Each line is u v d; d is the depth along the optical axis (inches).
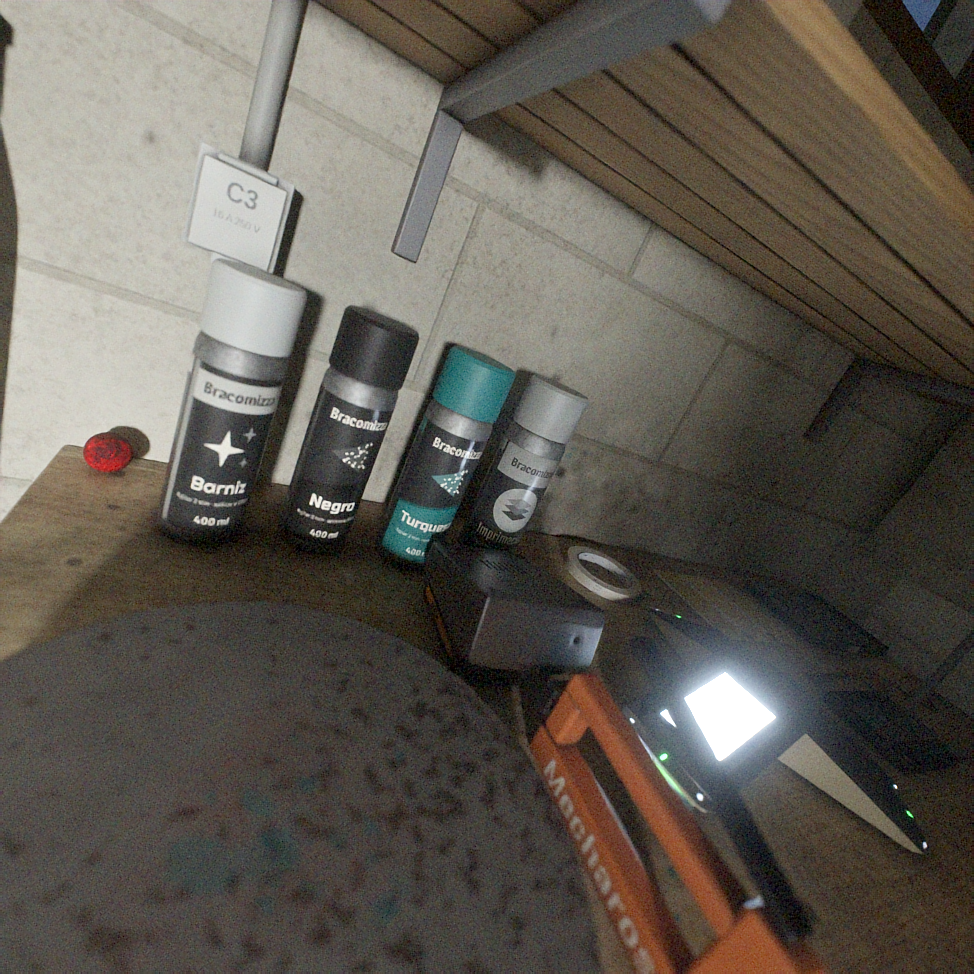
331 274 18.65
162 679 9.70
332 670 11.55
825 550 41.01
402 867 8.41
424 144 17.77
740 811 9.23
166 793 8.01
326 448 16.49
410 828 9.04
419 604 17.91
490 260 20.48
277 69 14.82
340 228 18.06
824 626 31.64
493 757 11.17
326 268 18.50
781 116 10.51
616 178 18.60
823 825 16.00
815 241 16.19
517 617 14.35
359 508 22.53
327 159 16.98
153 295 17.04
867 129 9.71
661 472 29.86
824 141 10.70
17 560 12.82
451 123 17.15
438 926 7.86
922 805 19.30
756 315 26.81
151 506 16.86
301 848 8.07
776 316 27.35
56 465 16.81
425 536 18.93
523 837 9.75
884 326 22.05
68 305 16.36
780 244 17.84
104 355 17.34
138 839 7.34
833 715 22.96
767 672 18.89
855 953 12.31
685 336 25.79
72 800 7.44
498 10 11.26
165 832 7.54
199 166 14.39
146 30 14.12
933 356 23.28
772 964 7.94
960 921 14.67
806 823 15.77
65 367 17.11
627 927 10.22
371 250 18.75
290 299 13.86
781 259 19.48
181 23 14.29
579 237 21.35
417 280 19.84
